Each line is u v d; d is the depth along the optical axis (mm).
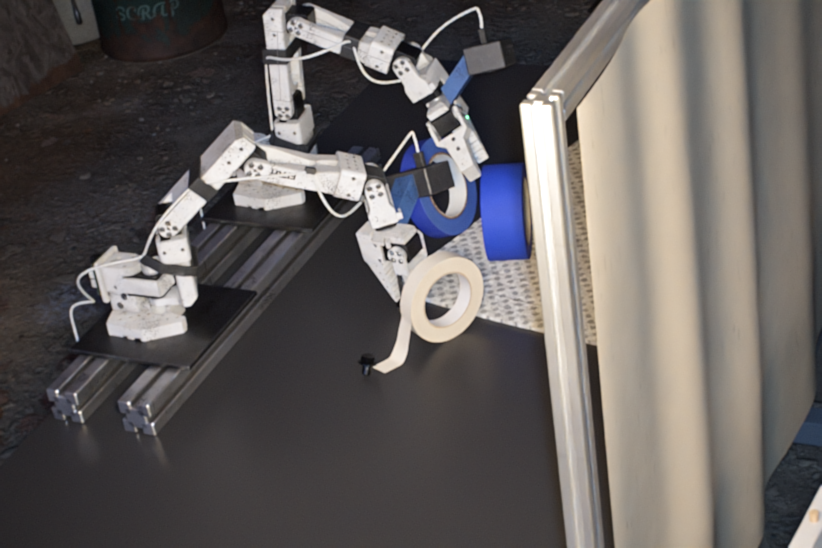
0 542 1660
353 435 1741
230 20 4933
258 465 1717
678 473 1252
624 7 1067
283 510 1648
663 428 1210
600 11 1067
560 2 4719
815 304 1739
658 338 1172
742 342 1386
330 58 4587
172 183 4051
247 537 1619
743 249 1352
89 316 3554
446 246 2048
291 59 1967
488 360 1829
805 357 1638
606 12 1070
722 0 1235
